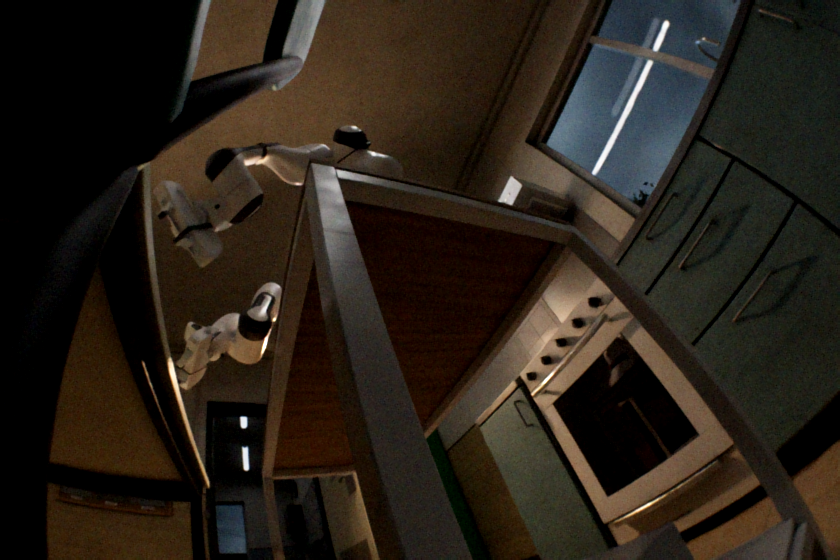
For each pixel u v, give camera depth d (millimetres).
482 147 2703
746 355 564
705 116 693
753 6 465
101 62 52
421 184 427
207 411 2735
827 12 255
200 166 2155
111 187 58
